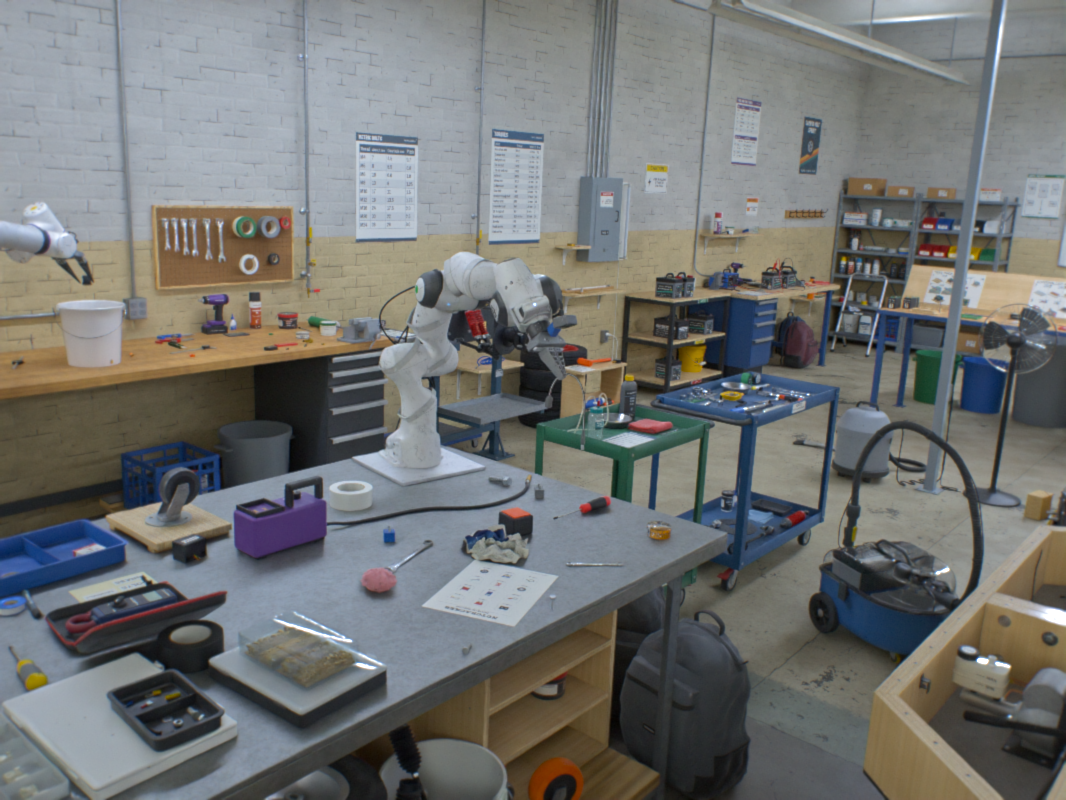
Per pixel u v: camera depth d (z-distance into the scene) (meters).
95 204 4.507
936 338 10.589
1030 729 2.027
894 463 6.184
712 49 8.349
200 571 2.128
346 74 5.469
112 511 4.557
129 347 4.543
